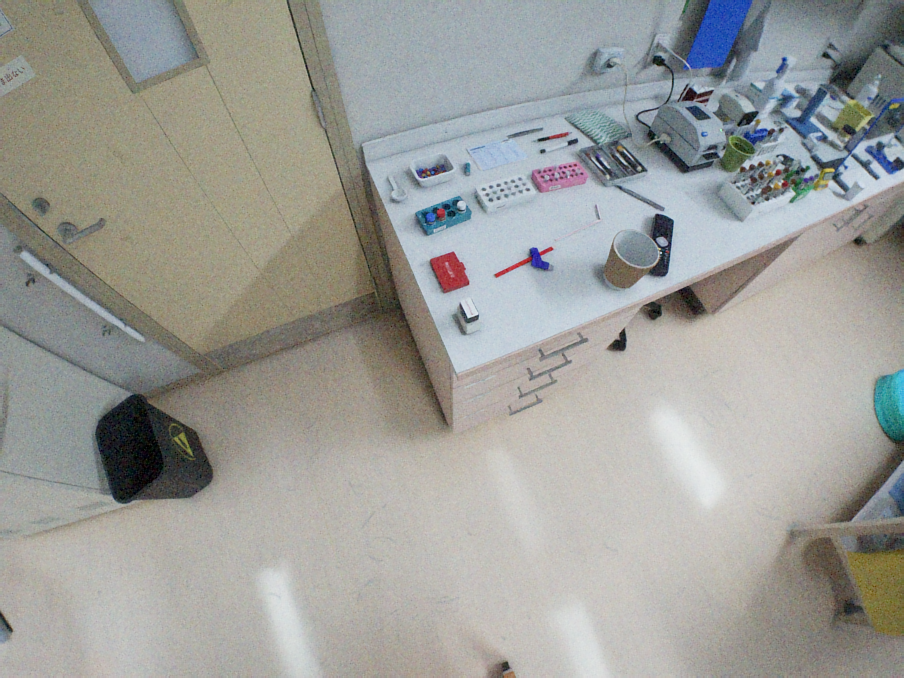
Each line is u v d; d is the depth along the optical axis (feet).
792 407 4.795
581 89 3.570
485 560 4.206
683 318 5.602
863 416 4.589
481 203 3.070
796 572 3.721
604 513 4.376
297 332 5.373
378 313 5.791
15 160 1.959
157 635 3.721
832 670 2.998
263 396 5.286
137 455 4.281
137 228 2.955
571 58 3.208
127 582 4.021
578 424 4.932
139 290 3.529
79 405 3.835
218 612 3.916
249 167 2.988
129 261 3.189
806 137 3.577
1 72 1.502
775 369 5.101
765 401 4.880
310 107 2.767
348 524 4.455
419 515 4.488
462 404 3.486
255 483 4.706
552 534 4.304
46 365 3.482
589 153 3.286
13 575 3.883
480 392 3.361
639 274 2.395
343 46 2.484
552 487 4.572
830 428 4.574
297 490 4.662
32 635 3.492
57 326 3.392
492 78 3.158
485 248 2.875
